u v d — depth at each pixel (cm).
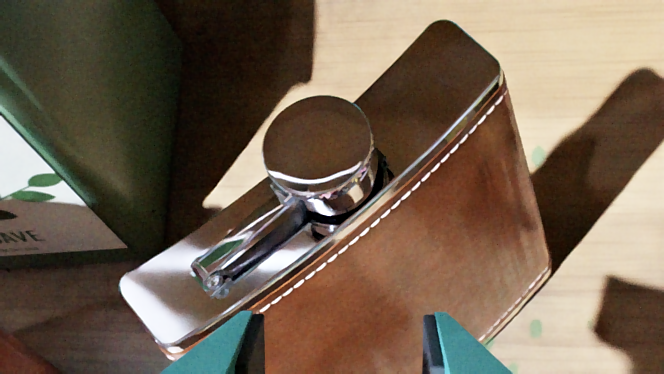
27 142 34.2
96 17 37.4
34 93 33.2
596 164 39.1
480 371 18.4
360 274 29.2
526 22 41.9
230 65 44.2
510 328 37.6
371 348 32.4
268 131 26.9
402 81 28.3
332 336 30.6
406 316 32.3
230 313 27.1
